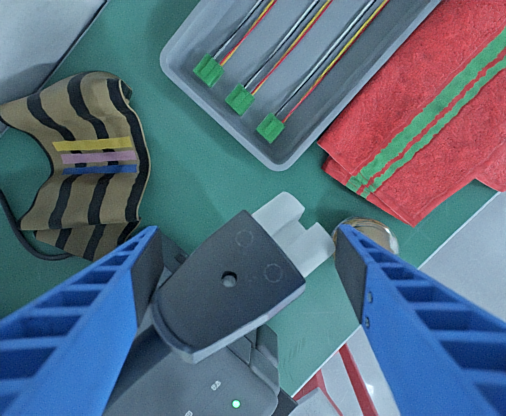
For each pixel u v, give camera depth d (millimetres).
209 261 143
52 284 450
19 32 364
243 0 403
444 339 83
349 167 404
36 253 440
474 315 94
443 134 380
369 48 403
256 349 375
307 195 426
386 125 387
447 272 1382
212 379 306
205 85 414
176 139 425
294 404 379
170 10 410
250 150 393
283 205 158
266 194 428
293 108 404
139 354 134
